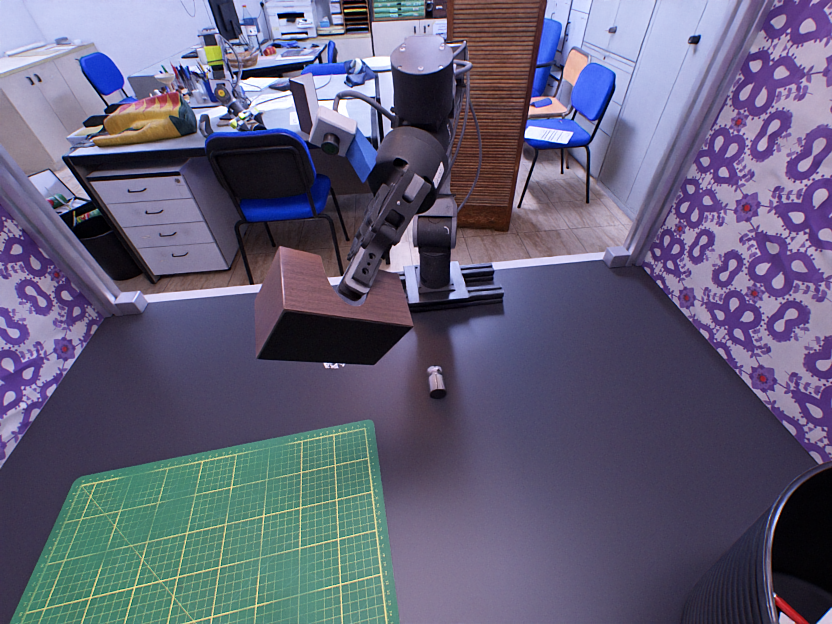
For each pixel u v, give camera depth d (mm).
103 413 627
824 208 496
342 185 2389
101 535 492
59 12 3680
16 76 3004
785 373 568
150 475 547
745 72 582
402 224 306
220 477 542
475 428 588
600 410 605
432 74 319
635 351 689
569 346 702
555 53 3387
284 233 2489
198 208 1857
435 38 343
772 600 253
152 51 3968
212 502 518
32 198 626
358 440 577
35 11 3658
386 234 304
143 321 783
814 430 536
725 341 667
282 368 684
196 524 498
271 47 3070
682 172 708
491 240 2362
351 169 2321
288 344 292
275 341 283
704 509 496
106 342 743
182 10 3760
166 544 482
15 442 590
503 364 677
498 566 457
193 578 455
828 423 517
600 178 2794
